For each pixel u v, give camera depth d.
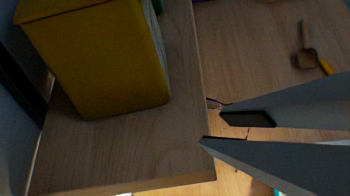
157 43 0.320
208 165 0.290
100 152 0.322
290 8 0.920
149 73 0.306
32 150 0.360
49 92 0.420
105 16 0.258
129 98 0.327
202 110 0.329
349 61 0.764
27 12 0.253
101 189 0.304
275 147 0.112
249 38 0.878
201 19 0.968
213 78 0.817
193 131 0.315
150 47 0.287
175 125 0.324
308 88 0.121
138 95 0.326
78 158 0.323
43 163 0.328
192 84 0.352
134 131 0.330
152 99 0.332
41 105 0.367
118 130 0.335
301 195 0.098
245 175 0.645
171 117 0.331
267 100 0.138
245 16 0.937
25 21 0.253
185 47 0.391
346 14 0.861
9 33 0.355
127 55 0.288
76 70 0.295
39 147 0.342
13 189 0.317
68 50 0.278
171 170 0.295
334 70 0.757
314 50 0.785
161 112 0.338
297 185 0.092
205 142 0.155
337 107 0.107
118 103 0.331
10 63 0.324
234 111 0.156
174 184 0.303
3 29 0.346
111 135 0.332
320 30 0.844
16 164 0.328
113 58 0.289
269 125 0.141
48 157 0.331
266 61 0.816
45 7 0.252
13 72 0.326
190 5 0.440
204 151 0.300
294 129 0.685
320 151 0.094
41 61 0.413
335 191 0.081
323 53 0.795
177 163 0.298
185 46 0.392
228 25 0.928
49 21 0.256
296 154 0.101
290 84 0.758
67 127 0.351
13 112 0.339
